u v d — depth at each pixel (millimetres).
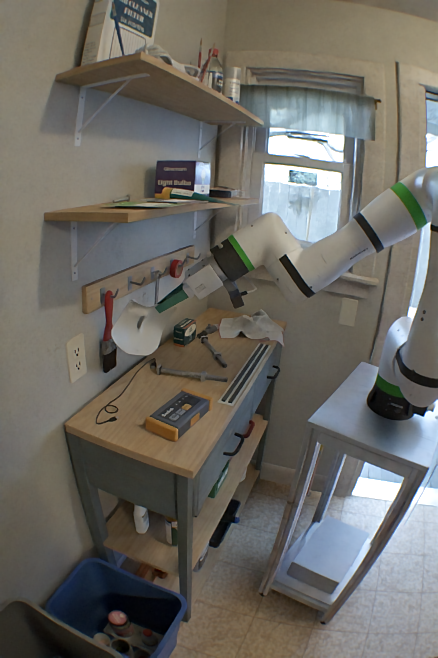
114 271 1014
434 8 732
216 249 929
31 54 489
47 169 675
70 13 511
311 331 1623
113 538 1080
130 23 628
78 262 833
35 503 813
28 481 786
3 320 663
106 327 968
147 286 1206
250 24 1189
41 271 744
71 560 981
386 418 933
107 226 935
